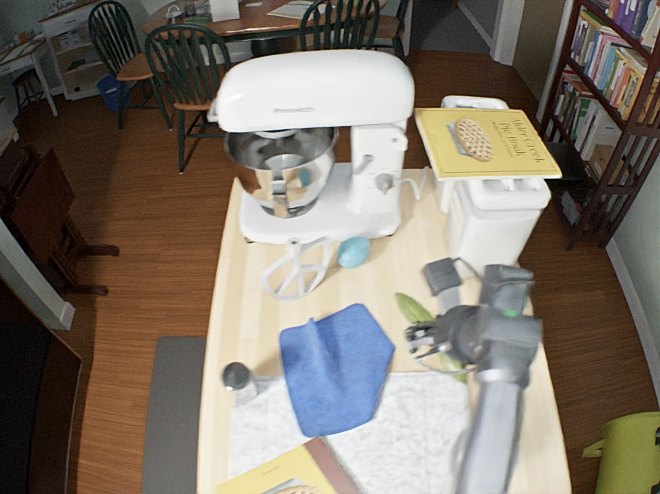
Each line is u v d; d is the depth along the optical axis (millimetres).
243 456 626
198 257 2034
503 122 800
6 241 1284
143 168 2470
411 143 2603
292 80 676
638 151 1731
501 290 428
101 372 1605
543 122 2241
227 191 2327
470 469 297
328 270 879
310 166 776
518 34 3143
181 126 2239
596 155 1767
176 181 2386
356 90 691
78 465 1300
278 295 776
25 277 1412
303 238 896
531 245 2099
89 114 2949
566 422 1493
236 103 689
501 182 726
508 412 327
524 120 810
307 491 585
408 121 2755
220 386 711
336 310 819
